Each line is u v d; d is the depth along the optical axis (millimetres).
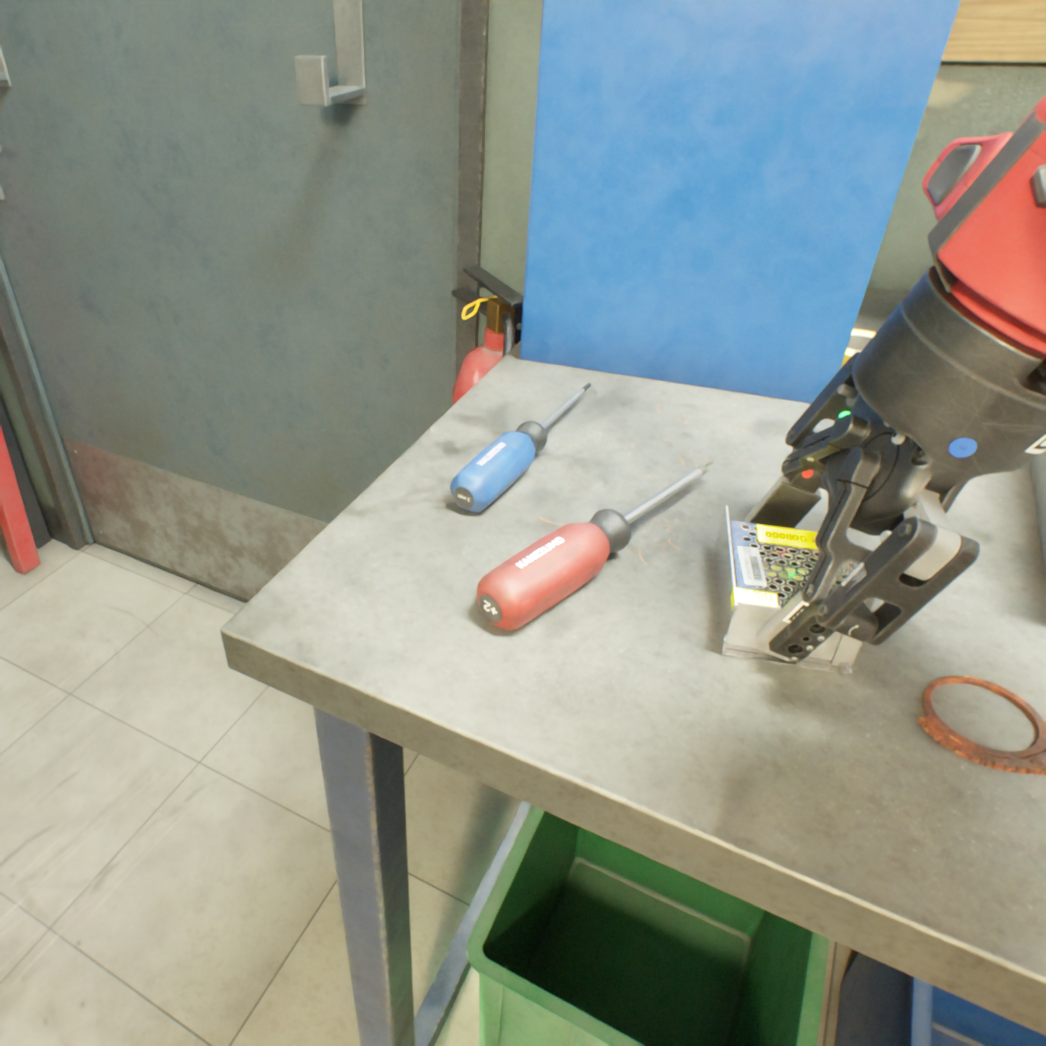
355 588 431
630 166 545
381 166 1002
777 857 296
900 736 339
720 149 516
